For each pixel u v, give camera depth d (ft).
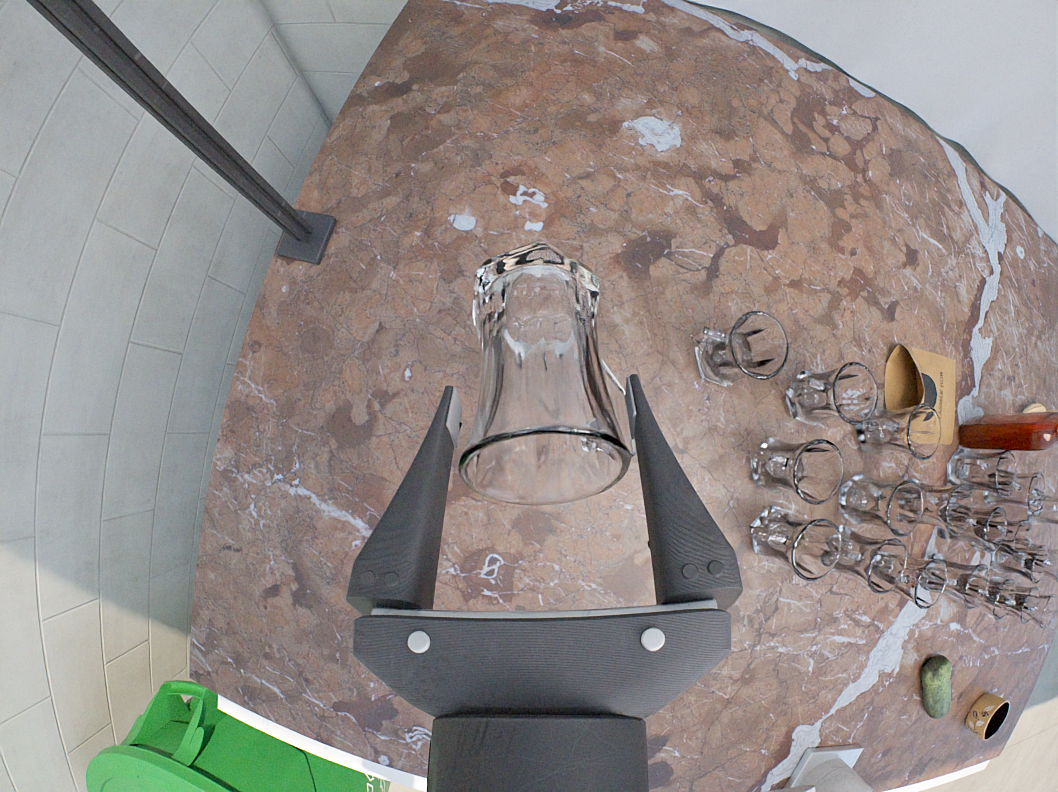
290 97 3.354
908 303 1.761
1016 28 0.876
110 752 1.544
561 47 1.766
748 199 1.752
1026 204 1.839
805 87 1.809
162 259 2.601
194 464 3.588
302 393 1.648
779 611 1.662
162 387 2.960
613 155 1.740
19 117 1.031
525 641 0.340
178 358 3.091
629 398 0.566
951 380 1.717
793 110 1.795
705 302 1.718
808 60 1.825
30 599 1.632
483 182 1.714
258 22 2.461
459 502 1.647
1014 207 1.857
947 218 1.808
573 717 0.276
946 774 1.631
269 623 1.590
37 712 1.460
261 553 1.607
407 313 1.677
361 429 1.649
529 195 1.717
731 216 1.743
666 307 1.711
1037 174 1.560
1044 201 1.678
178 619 3.473
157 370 2.858
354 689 1.588
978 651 1.684
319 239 1.642
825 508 1.692
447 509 1.644
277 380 1.646
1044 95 1.073
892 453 1.717
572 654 0.328
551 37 1.768
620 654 0.324
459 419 0.611
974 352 1.769
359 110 1.718
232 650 1.573
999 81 1.217
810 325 1.731
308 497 1.627
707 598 0.387
